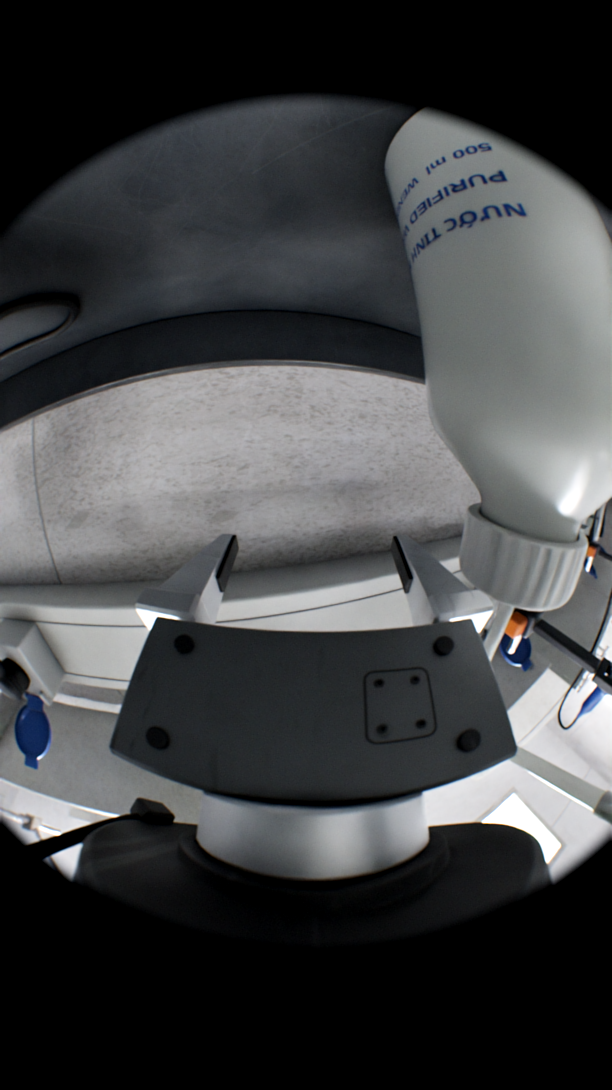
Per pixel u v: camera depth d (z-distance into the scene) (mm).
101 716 233
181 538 243
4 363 69
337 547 298
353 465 276
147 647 59
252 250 88
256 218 58
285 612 238
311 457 260
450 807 627
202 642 64
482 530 59
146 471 213
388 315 190
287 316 190
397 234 69
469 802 612
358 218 60
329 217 60
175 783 172
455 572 297
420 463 301
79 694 238
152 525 229
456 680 52
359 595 258
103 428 183
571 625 426
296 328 197
